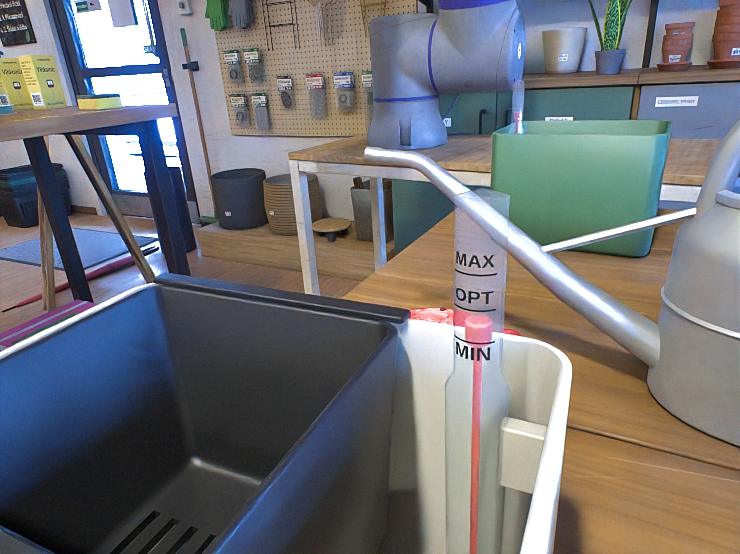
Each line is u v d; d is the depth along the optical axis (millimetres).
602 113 1666
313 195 2620
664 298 299
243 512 99
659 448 281
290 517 115
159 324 211
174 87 3151
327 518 135
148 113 1208
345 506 146
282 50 2635
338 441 133
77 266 1655
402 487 198
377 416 158
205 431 224
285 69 2667
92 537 190
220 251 2833
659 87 1569
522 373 157
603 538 231
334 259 2471
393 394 169
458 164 1010
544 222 561
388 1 2289
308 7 2480
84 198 3957
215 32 2790
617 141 497
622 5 1664
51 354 172
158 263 2855
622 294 456
